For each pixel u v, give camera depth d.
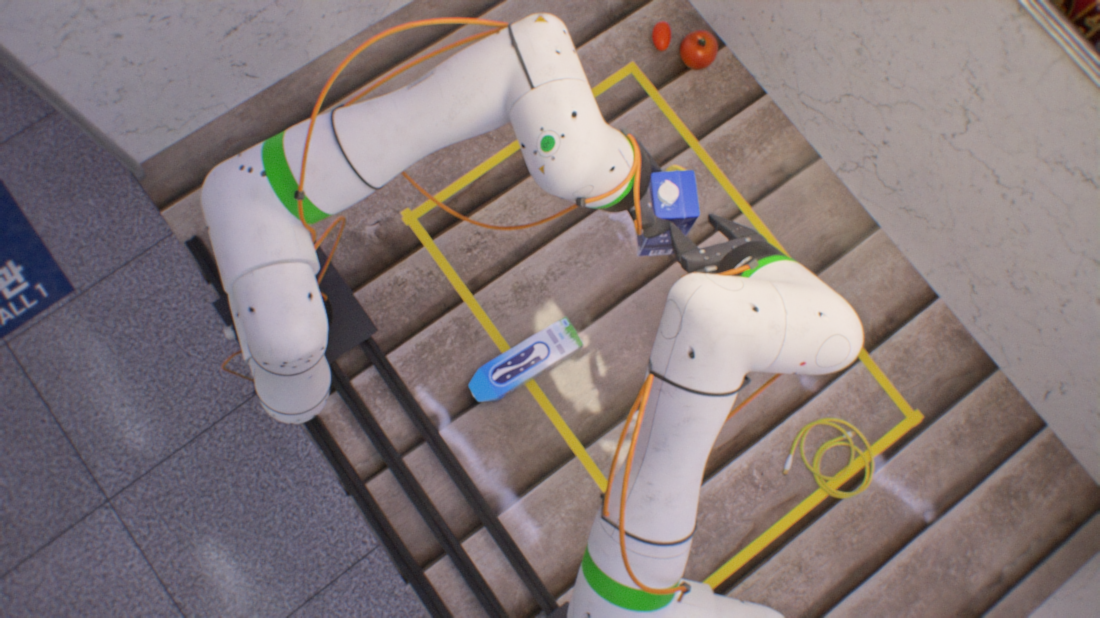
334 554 2.296
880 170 1.624
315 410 1.333
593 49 1.807
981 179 1.398
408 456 1.574
